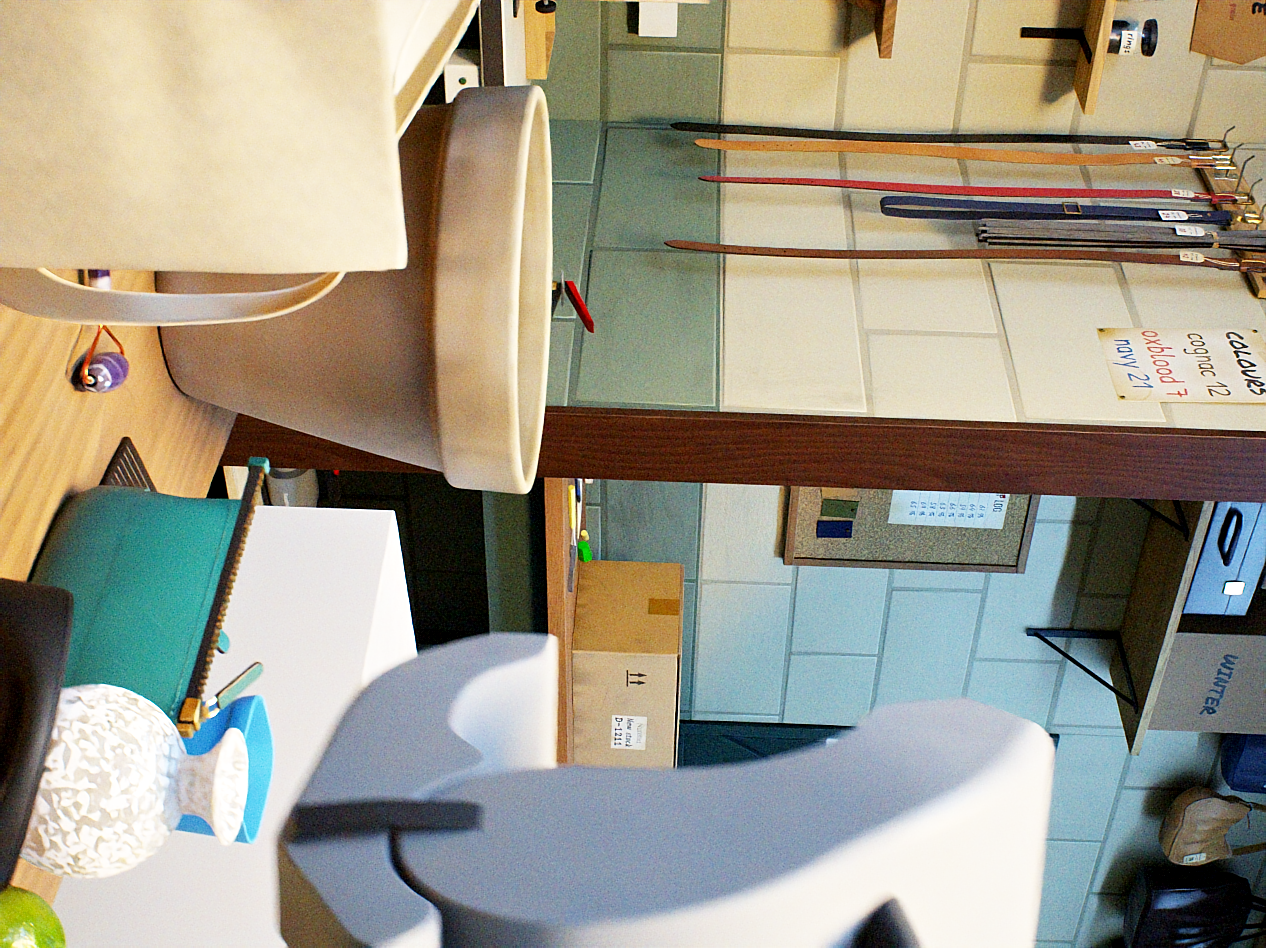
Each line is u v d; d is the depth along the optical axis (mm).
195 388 1009
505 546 3207
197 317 584
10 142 477
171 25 460
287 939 207
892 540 3882
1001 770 241
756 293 2783
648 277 2817
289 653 1170
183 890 1049
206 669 775
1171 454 2499
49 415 816
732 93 3214
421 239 928
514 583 3267
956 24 3109
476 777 226
